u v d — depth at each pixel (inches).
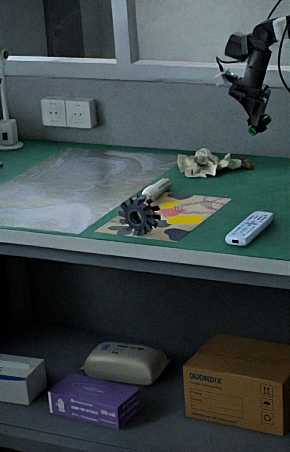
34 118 150.24
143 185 129.51
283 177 128.89
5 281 161.69
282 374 126.12
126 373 140.01
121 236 115.20
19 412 135.84
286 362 128.66
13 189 131.43
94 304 156.26
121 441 128.16
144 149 142.63
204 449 125.36
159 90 140.86
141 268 115.45
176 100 140.32
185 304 149.85
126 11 140.44
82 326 158.45
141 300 152.67
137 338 152.39
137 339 152.11
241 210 119.82
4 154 144.91
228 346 133.44
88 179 132.91
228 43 125.34
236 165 131.62
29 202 126.78
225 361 129.99
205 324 149.56
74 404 132.85
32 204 126.08
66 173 135.62
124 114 144.16
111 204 124.27
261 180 128.43
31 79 148.39
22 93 149.73
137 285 152.13
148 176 132.41
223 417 129.63
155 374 139.58
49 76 148.45
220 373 127.77
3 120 147.32
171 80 141.01
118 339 152.50
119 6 140.62
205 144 140.65
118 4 140.59
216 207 121.08
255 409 127.12
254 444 125.56
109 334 154.10
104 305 155.59
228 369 128.15
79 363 146.69
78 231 117.26
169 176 131.99
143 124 143.47
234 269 110.81
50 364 146.97
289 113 134.42
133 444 127.39
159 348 149.11
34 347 151.86
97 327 157.38
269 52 124.63
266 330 145.85
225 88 136.92
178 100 140.20
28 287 157.19
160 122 142.32
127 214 114.59
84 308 157.24
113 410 130.03
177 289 149.60
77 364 146.47
